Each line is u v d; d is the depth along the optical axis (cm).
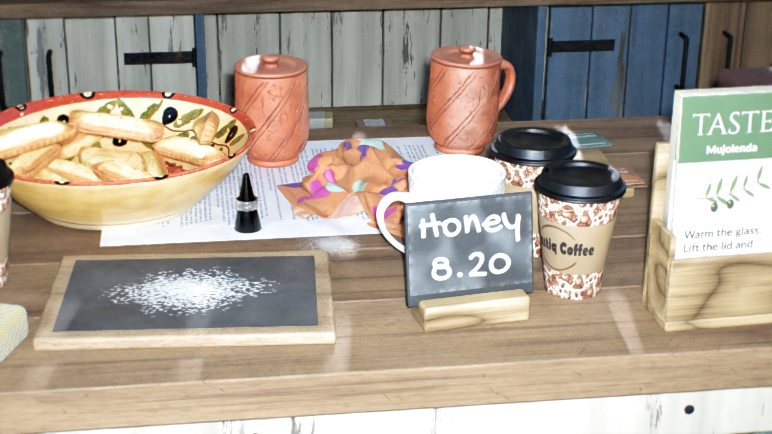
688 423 126.2
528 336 123.3
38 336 119.7
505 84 170.2
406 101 343.1
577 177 128.0
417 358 119.3
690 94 119.9
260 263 134.1
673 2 303.3
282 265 133.7
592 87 308.9
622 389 121.3
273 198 153.0
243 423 119.7
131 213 140.8
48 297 127.1
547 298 130.5
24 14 284.3
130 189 137.0
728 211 123.7
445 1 295.8
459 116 162.8
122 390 114.4
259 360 118.6
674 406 125.3
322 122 323.2
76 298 126.6
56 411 114.3
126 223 143.2
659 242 124.1
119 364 117.7
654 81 310.5
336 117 332.8
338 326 124.7
